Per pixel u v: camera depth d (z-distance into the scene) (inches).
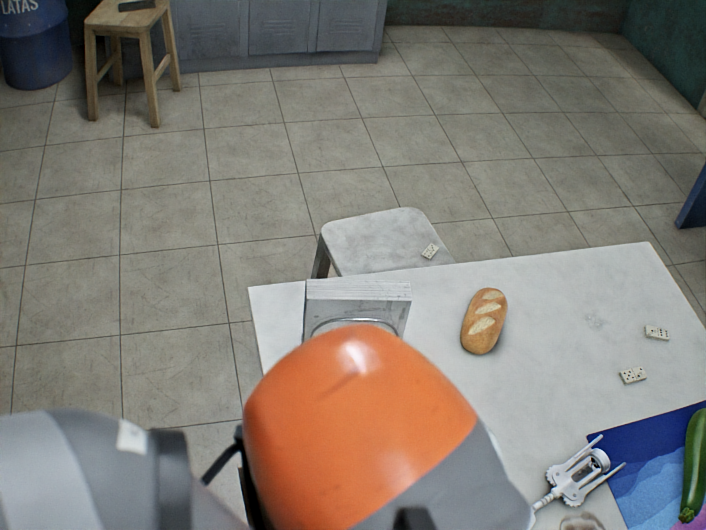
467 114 112.76
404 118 109.70
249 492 14.47
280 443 12.35
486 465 12.72
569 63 132.04
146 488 9.01
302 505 12.12
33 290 76.85
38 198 88.20
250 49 112.35
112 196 89.86
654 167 108.98
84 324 74.35
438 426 12.54
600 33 146.11
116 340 73.38
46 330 73.03
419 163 101.50
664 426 37.44
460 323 41.93
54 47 103.85
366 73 118.81
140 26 89.38
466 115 112.50
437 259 62.40
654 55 136.85
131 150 97.28
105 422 9.95
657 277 46.74
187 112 105.28
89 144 97.52
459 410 13.14
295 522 12.34
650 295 45.36
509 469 34.98
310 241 87.52
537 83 123.83
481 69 124.82
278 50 113.88
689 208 94.17
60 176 91.83
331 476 11.93
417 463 12.07
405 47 127.60
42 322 73.74
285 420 12.45
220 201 91.18
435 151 104.12
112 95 107.28
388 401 12.48
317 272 67.36
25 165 92.90
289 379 12.89
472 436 12.90
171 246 84.41
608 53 138.76
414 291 43.42
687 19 123.59
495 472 12.83
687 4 122.53
